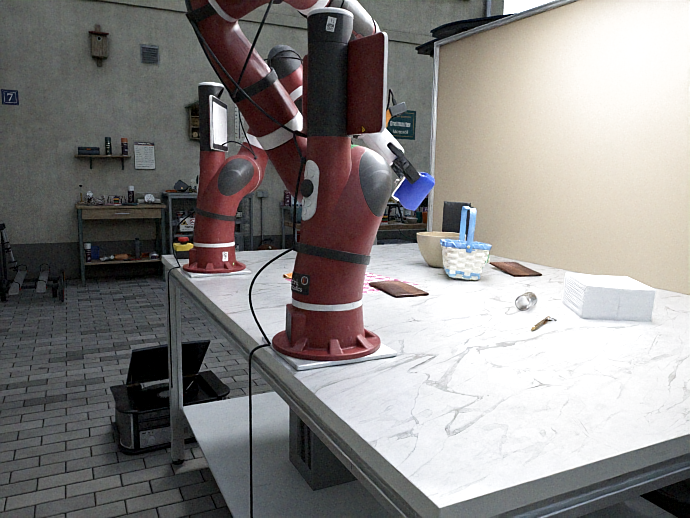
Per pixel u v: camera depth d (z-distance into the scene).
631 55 1.770
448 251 1.791
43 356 3.696
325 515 1.635
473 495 0.596
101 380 3.290
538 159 2.142
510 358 1.045
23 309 4.919
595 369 0.993
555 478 0.644
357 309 1.042
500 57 2.297
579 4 1.936
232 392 3.141
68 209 6.183
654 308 1.466
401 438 0.722
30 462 2.359
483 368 0.989
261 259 2.187
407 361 1.019
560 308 1.449
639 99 1.753
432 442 0.712
